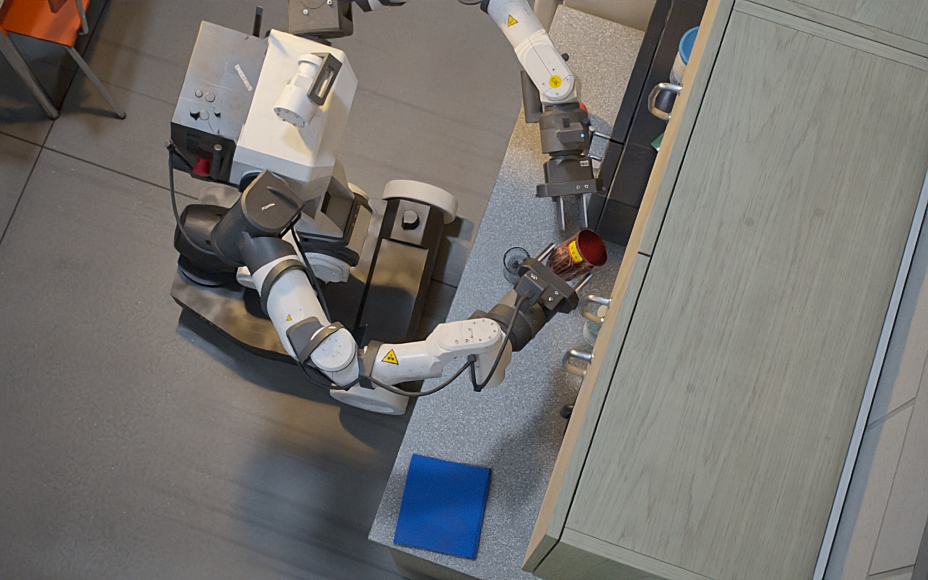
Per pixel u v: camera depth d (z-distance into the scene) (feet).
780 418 5.951
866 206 6.176
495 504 9.552
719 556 5.813
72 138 13.337
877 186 6.199
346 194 10.602
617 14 10.455
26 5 12.057
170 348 12.855
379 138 13.346
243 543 12.437
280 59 8.673
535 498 9.563
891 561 4.919
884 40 6.364
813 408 5.962
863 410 5.960
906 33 6.373
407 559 10.059
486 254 9.973
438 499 9.529
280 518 12.490
